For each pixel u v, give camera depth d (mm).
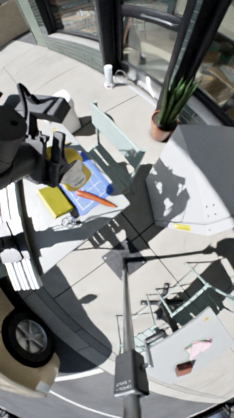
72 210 568
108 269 1289
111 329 1262
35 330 1103
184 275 1282
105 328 1263
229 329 1240
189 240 1295
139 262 1282
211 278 1277
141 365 214
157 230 1300
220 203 451
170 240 1296
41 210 569
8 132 85
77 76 1382
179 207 668
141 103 1353
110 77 1207
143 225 1303
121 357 252
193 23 238
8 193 556
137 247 1295
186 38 380
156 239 1297
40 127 1350
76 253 1296
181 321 821
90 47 973
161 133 1138
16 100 129
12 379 388
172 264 1287
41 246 563
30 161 175
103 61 1112
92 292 1281
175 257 1290
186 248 1292
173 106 809
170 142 582
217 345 533
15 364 542
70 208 539
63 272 1289
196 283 1277
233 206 451
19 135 95
